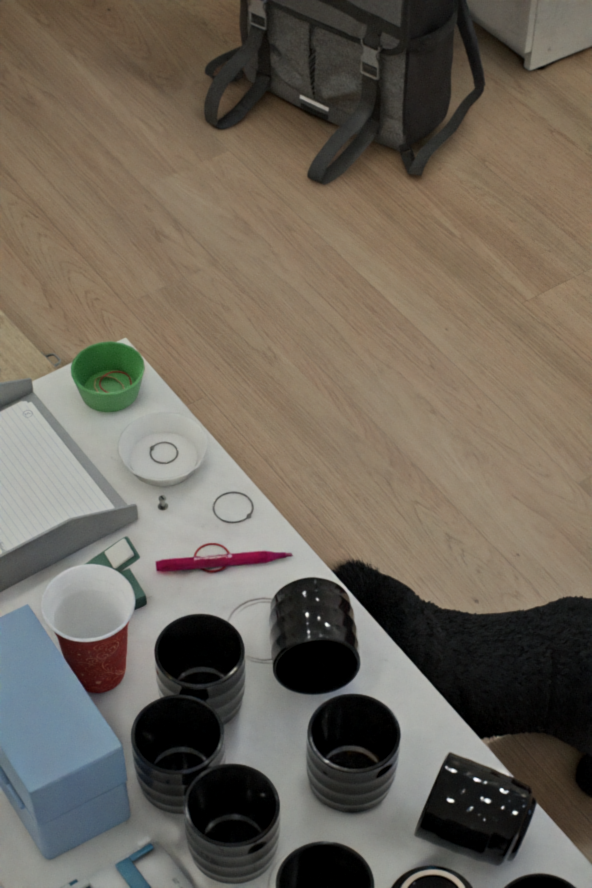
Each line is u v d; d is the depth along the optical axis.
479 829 1.308
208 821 1.368
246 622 1.519
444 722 1.449
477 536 2.525
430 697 1.466
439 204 3.034
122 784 1.332
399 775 1.414
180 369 2.750
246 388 2.723
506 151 3.141
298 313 2.840
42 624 1.514
